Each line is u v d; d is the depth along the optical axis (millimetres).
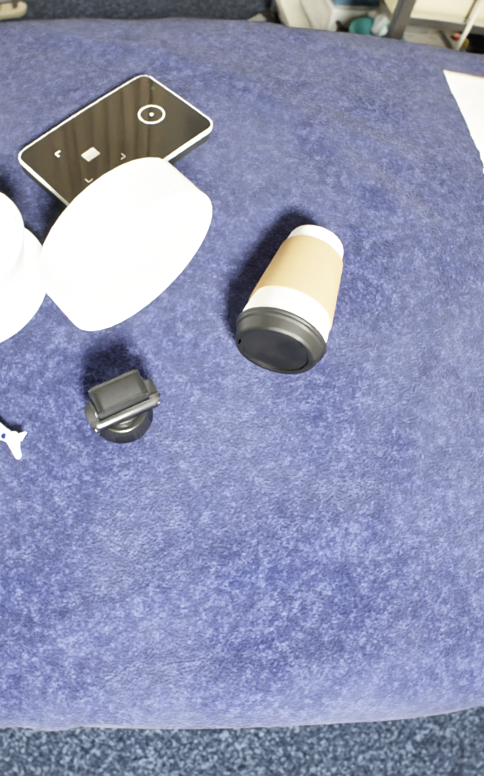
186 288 506
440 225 555
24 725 399
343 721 434
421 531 461
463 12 840
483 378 508
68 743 935
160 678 406
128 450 458
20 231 424
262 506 454
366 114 593
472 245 552
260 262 521
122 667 407
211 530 444
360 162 564
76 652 406
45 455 451
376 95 605
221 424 472
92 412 426
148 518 444
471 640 435
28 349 476
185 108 545
